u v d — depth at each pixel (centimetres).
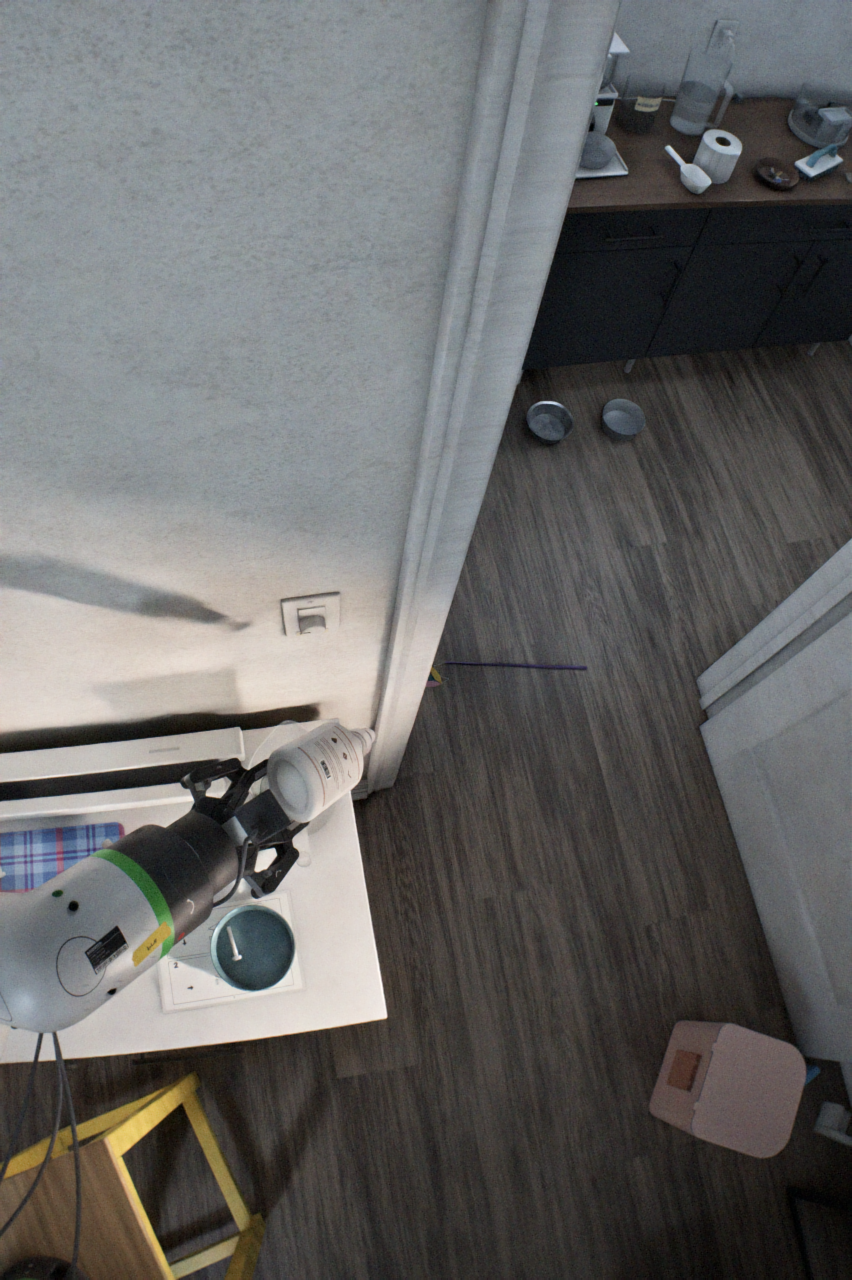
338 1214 156.1
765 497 257.0
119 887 61.6
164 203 48.4
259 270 54.4
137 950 59.9
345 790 87.6
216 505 78.7
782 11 216.0
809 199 213.2
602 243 219.1
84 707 122.5
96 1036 108.3
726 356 286.8
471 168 48.0
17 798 122.3
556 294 234.1
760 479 260.5
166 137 44.5
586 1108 169.1
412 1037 177.1
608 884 196.5
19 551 80.0
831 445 268.8
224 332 58.9
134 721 131.8
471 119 46.6
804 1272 148.0
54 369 58.9
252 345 60.6
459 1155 163.5
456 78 44.3
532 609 234.9
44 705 119.3
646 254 225.2
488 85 43.0
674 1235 153.8
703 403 275.4
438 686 222.4
